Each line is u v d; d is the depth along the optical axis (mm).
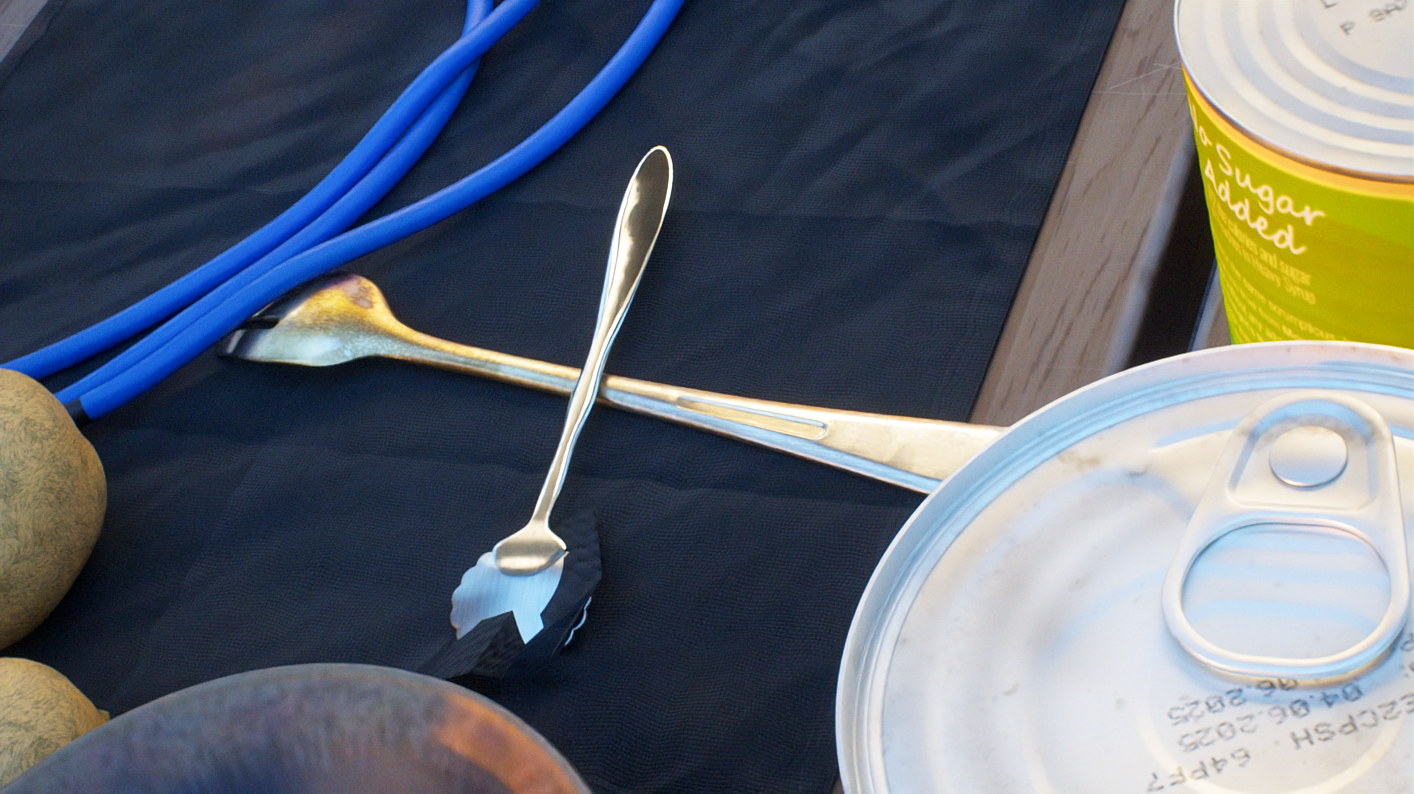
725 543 416
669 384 447
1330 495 249
